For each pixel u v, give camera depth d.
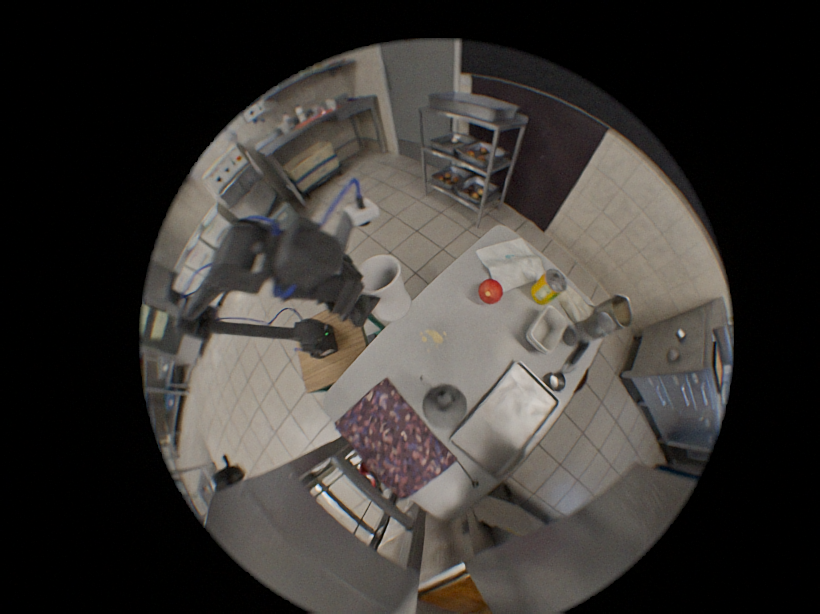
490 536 0.387
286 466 0.287
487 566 0.216
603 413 1.128
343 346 0.656
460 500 0.443
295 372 1.261
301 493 0.261
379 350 0.535
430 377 0.518
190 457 0.994
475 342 0.533
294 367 1.270
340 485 1.086
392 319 0.405
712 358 0.301
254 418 1.182
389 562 0.236
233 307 1.417
